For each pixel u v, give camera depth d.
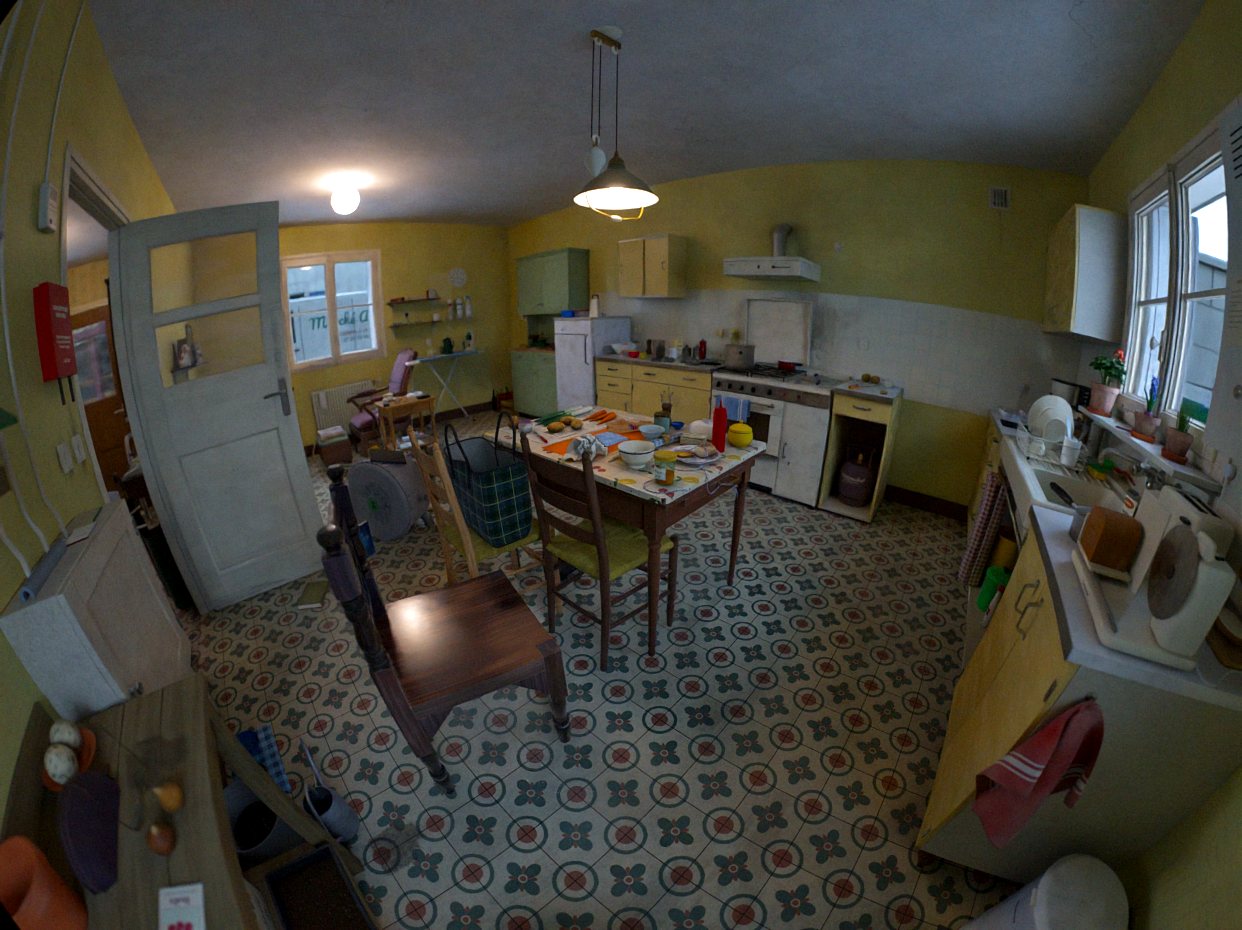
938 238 2.163
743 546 2.400
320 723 1.102
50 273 0.321
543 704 1.358
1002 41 0.689
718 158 2.711
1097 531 0.534
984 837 0.540
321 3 0.617
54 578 0.257
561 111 1.922
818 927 0.589
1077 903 0.226
